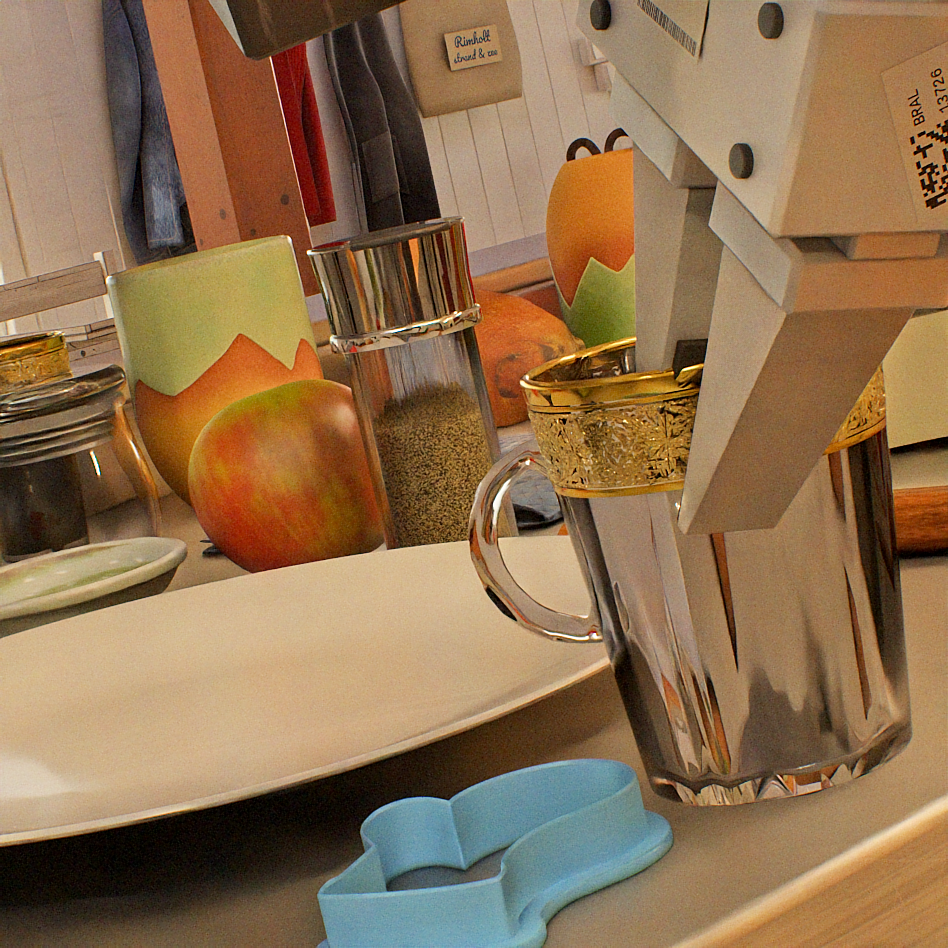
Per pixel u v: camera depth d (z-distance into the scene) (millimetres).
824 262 423
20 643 768
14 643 769
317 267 803
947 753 514
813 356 447
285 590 774
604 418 494
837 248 426
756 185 415
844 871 465
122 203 5496
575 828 480
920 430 864
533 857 473
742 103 417
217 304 1064
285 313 1081
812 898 458
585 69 6487
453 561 756
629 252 1202
